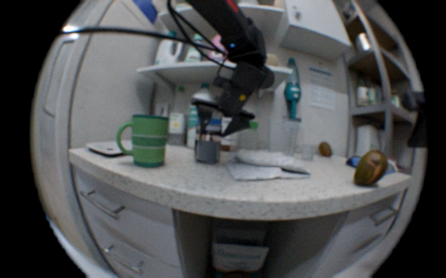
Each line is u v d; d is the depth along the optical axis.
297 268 0.268
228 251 0.517
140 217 0.208
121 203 0.211
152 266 0.217
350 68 0.646
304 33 0.502
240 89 0.249
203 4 0.136
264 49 0.224
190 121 0.562
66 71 0.162
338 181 0.228
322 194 0.175
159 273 0.217
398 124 0.484
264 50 0.225
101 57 0.289
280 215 0.169
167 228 0.204
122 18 0.299
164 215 0.203
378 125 0.650
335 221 0.210
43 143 0.184
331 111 0.687
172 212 0.203
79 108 0.250
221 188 0.201
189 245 0.280
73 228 0.180
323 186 0.209
